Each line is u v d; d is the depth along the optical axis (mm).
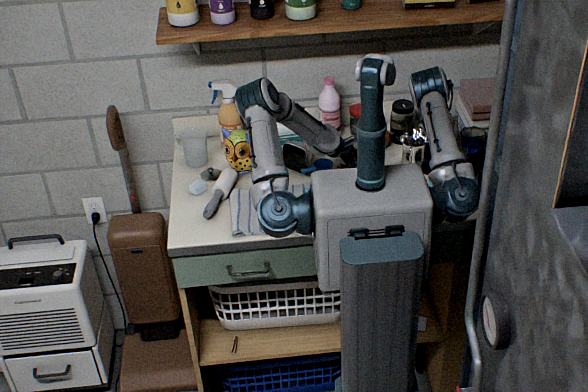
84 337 2652
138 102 2502
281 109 1861
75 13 2294
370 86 1506
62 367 2727
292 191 2312
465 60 2548
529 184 1101
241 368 2652
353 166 2275
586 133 944
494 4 2266
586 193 1004
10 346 2637
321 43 2450
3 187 2642
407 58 2518
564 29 930
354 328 1677
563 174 980
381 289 1611
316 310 2662
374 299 1627
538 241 1085
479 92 2453
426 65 2542
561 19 936
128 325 3010
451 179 1726
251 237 2156
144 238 2593
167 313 2825
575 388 947
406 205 1628
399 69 2539
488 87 2478
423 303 2685
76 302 2547
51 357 2689
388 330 1692
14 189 2652
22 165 2598
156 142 2604
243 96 1778
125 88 2465
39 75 2401
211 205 2219
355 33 2441
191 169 2434
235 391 2857
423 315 2638
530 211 1107
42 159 2592
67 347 2672
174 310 2829
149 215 2646
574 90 917
